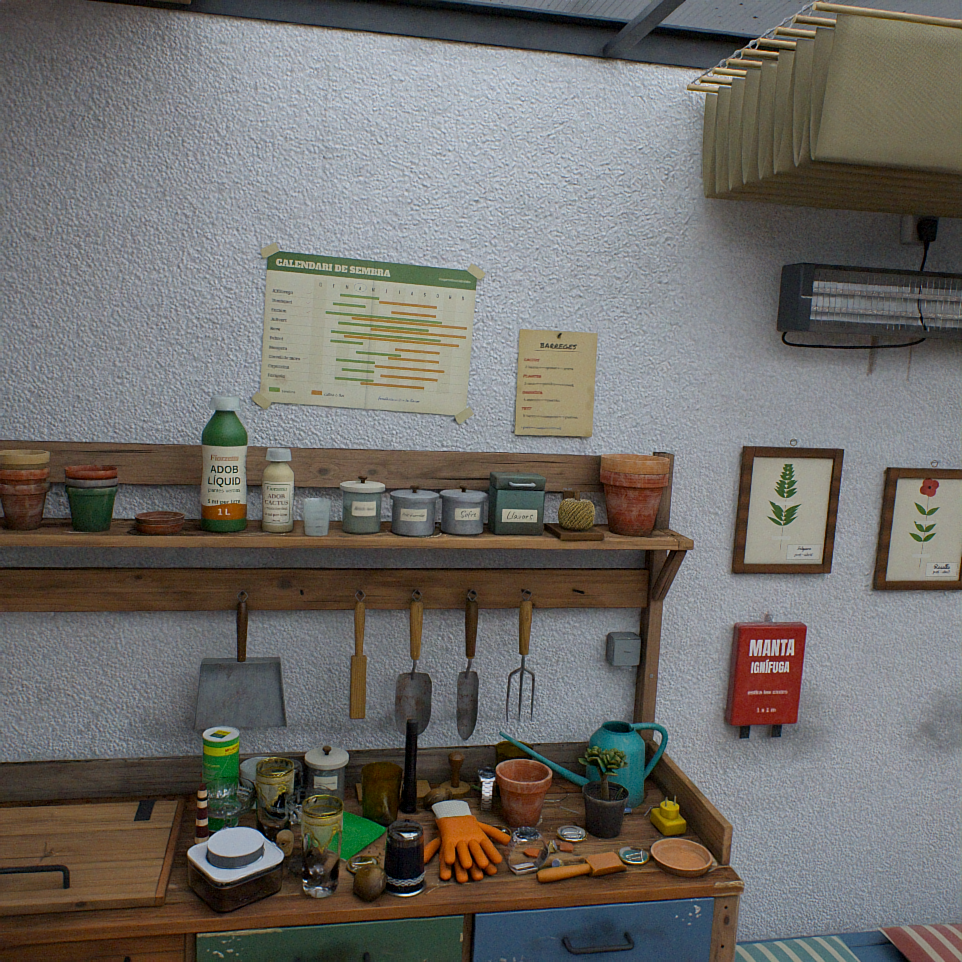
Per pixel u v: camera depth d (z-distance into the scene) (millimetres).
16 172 1753
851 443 2155
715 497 2110
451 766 1944
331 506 1950
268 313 1870
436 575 1964
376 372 1926
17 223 1765
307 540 1759
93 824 1727
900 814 2323
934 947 2116
